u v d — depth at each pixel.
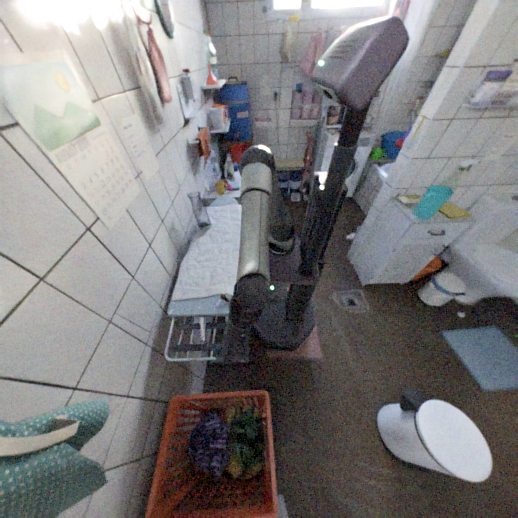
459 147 1.149
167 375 0.808
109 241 0.516
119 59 0.582
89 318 0.447
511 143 1.138
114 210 0.536
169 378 0.824
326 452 1.068
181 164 1.050
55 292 0.374
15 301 0.312
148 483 0.649
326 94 0.344
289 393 1.258
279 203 0.606
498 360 1.349
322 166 2.481
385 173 1.621
